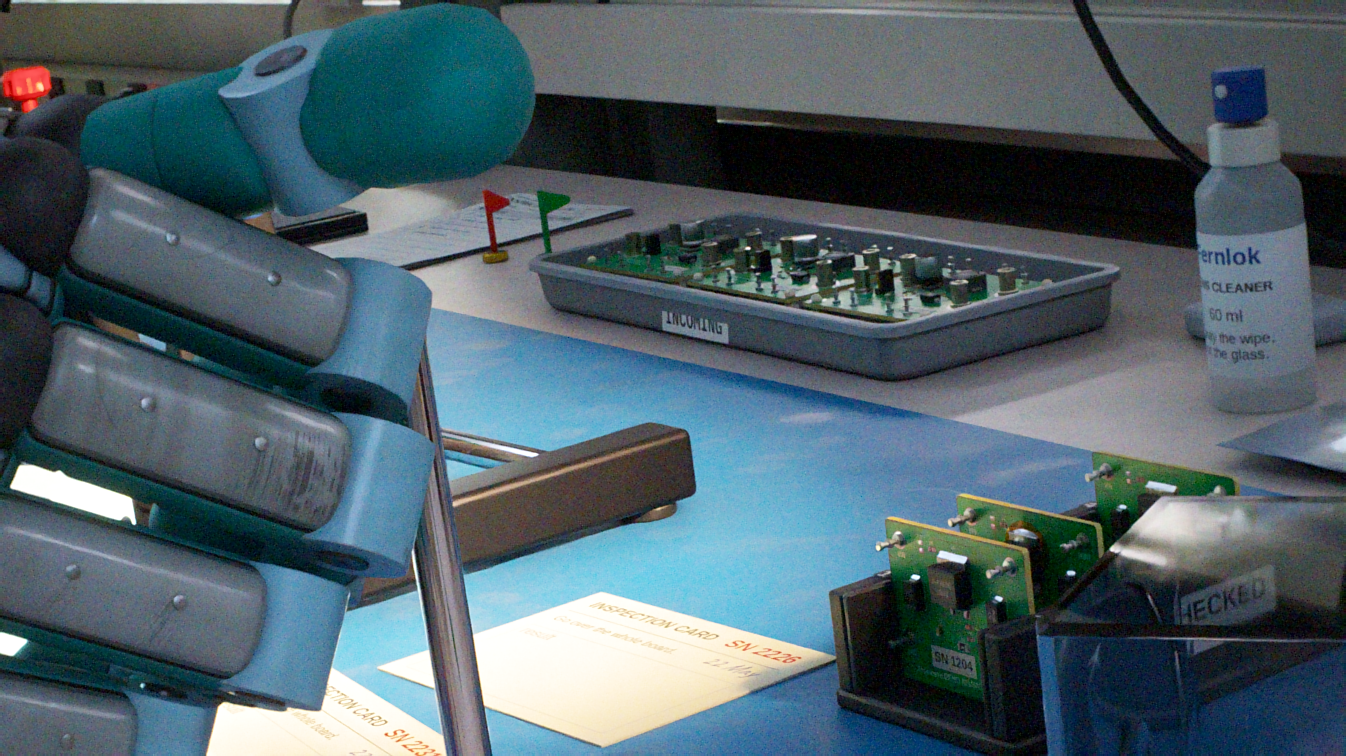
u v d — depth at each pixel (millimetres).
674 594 814
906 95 1341
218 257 410
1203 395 955
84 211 402
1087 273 1076
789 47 1414
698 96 1498
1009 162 1515
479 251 1411
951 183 1564
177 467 402
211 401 404
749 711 711
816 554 832
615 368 1106
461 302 1292
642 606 804
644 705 724
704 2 1532
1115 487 721
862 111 1375
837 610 693
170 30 2098
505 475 861
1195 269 1149
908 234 1180
